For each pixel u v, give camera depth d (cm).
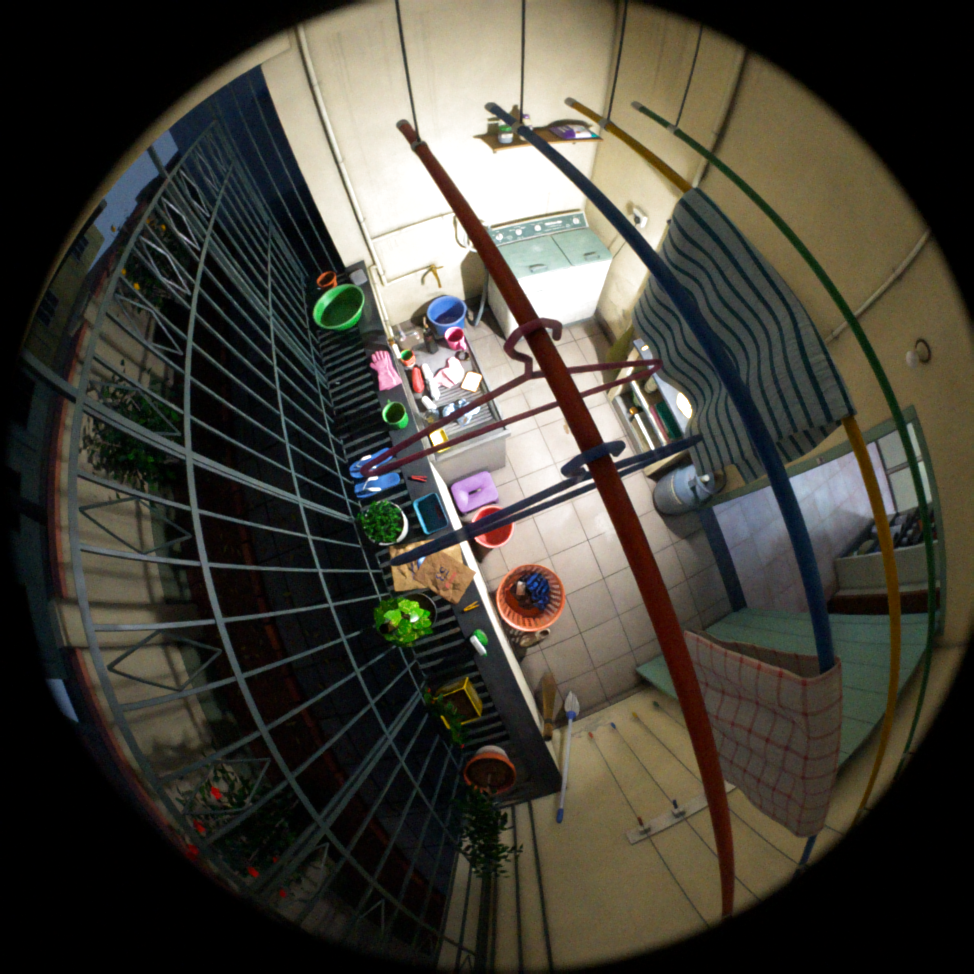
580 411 27.9
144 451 180.3
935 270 29.6
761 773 33.4
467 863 103.5
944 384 49.5
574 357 307.6
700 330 29.9
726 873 16.6
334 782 226.8
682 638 24.3
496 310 293.2
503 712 163.6
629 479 285.0
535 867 92.0
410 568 179.6
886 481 281.2
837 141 36.6
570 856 94.1
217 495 281.2
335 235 191.5
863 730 55.9
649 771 138.6
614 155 172.8
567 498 45.1
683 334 52.0
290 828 154.5
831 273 89.1
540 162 188.6
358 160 145.5
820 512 276.2
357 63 78.7
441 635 172.6
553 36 83.4
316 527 276.8
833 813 35.7
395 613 117.3
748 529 274.8
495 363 306.6
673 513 263.5
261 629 256.7
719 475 232.9
